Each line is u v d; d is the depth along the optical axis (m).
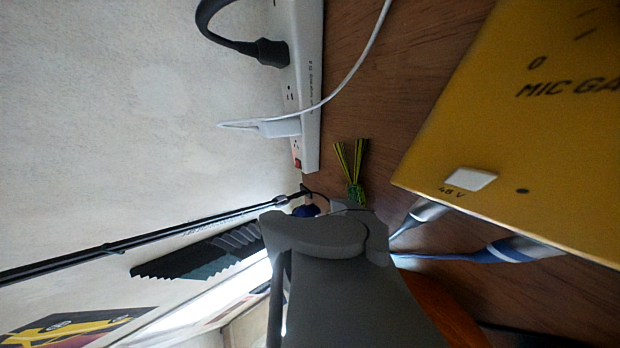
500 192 0.052
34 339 0.555
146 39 0.268
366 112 0.128
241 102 0.421
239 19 0.315
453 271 0.136
